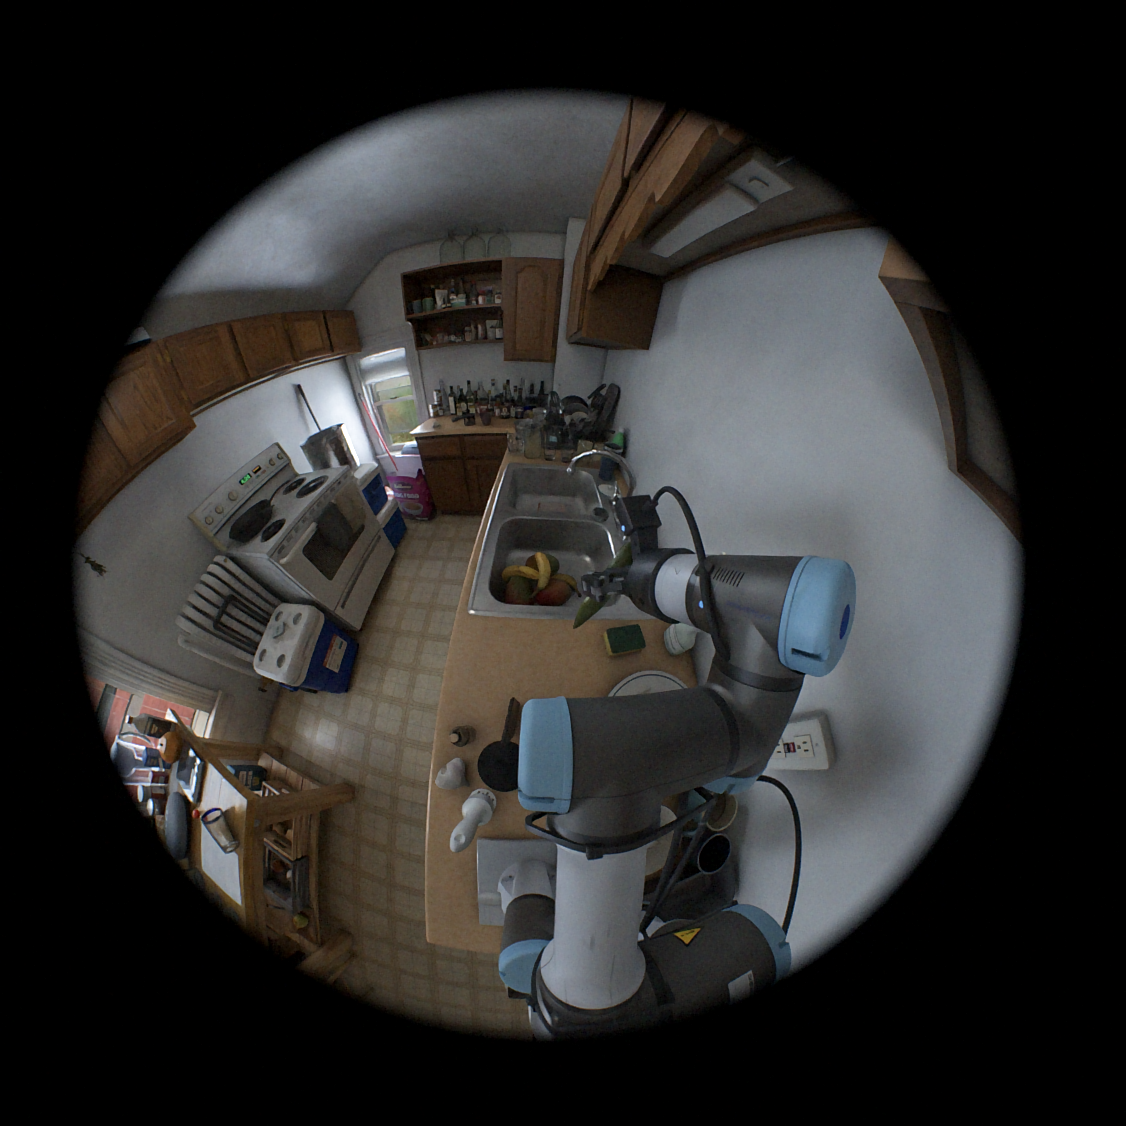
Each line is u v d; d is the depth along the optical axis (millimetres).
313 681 752
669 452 641
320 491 844
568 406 1229
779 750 182
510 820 270
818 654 56
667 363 563
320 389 1033
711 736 76
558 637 529
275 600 834
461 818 260
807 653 61
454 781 279
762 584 87
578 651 510
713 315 300
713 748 73
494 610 558
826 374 127
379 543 1454
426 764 872
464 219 413
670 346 520
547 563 692
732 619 102
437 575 1676
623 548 335
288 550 678
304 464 1119
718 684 103
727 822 188
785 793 81
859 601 135
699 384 438
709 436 444
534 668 477
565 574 833
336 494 921
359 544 1224
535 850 226
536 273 752
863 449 112
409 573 1661
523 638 521
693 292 324
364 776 736
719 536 442
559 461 1110
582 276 470
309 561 815
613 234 198
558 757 74
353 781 696
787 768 155
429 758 897
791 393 200
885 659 86
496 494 879
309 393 947
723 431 393
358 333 1006
